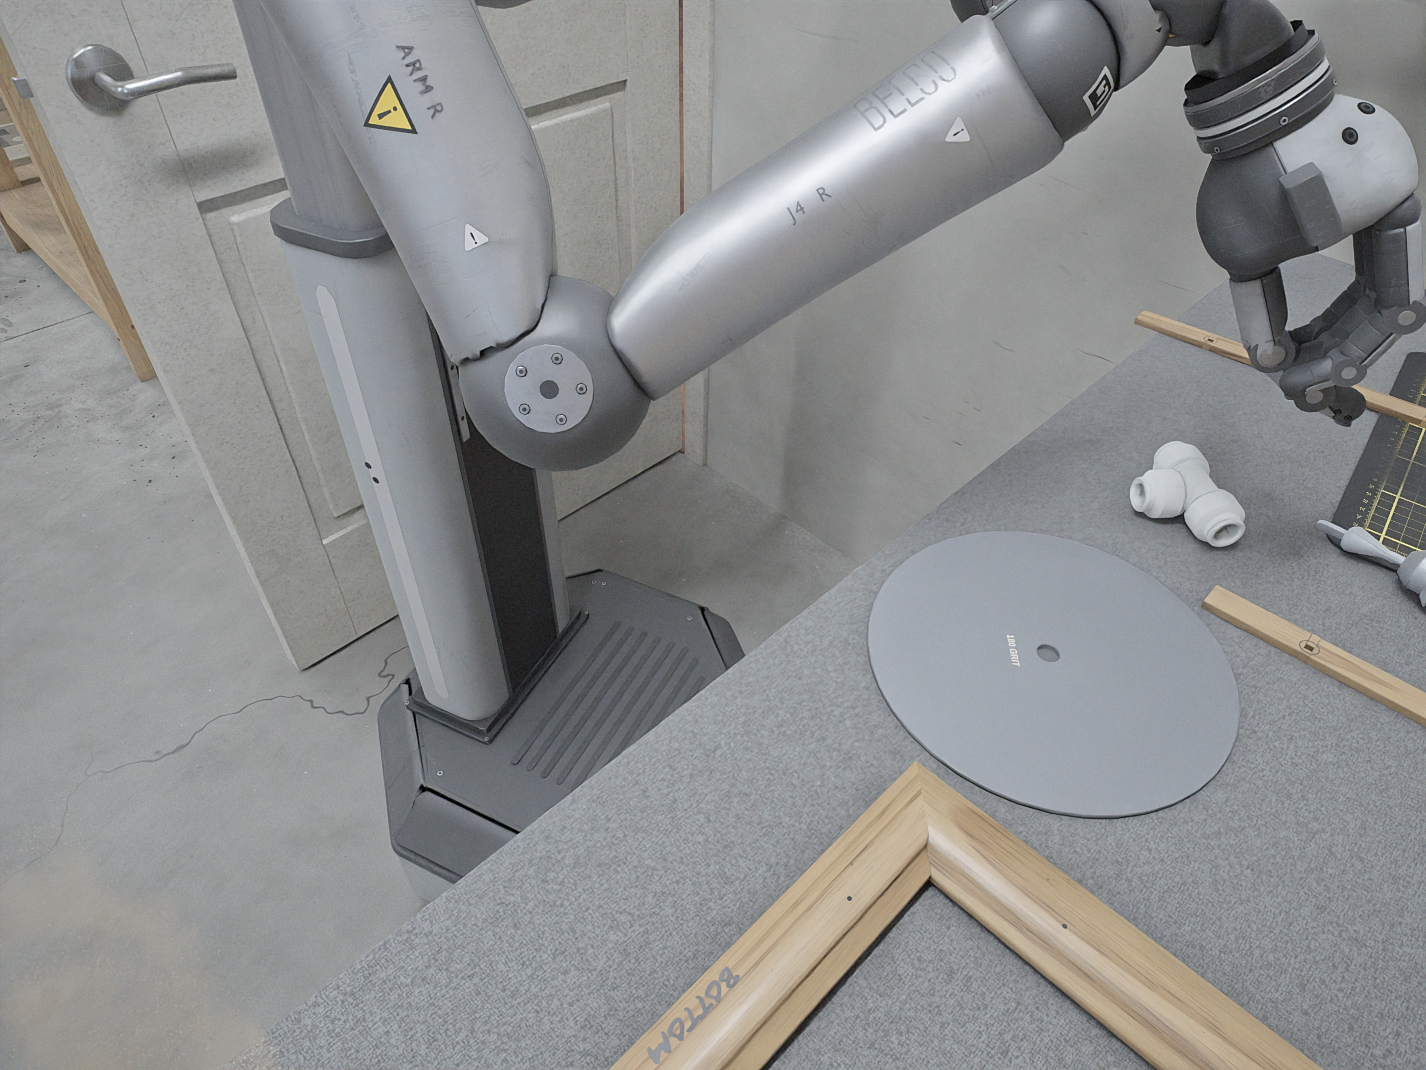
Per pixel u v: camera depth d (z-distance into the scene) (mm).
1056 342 1286
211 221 1142
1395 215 431
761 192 442
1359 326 470
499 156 423
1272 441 685
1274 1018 393
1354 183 425
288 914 1303
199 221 1122
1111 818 458
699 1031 366
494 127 422
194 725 1525
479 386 451
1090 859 443
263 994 1226
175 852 1366
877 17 1243
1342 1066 380
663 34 1469
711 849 442
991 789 465
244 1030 1194
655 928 414
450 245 426
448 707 1215
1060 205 1188
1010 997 396
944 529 608
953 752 480
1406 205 428
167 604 1714
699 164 1594
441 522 984
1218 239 469
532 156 439
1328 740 495
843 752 483
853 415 1641
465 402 470
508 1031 382
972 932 416
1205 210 471
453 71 410
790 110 1419
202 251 1141
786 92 1409
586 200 1531
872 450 1649
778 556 1842
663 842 444
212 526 1866
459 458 966
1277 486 647
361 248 764
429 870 1171
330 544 1505
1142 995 380
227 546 1826
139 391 2191
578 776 1178
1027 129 434
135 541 1830
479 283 430
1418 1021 393
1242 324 500
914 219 451
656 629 1360
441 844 1157
